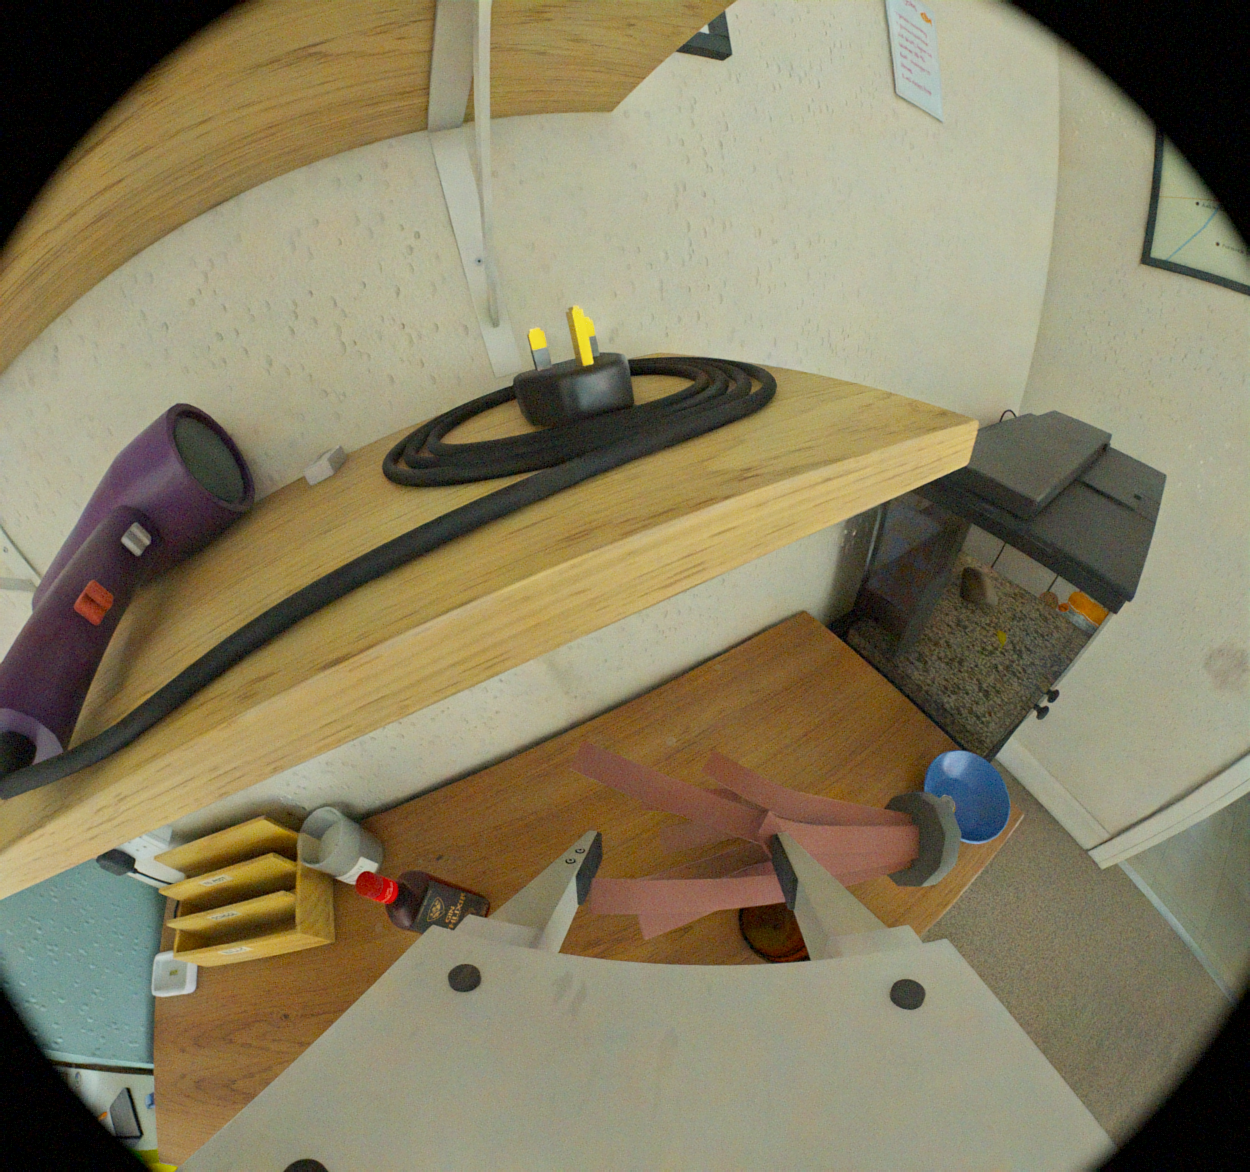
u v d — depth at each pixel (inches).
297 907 11.77
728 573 19.28
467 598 2.76
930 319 14.70
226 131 2.11
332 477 7.30
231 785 2.48
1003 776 37.32
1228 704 11.63
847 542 22.62
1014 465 12.27
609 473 3.98
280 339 6.65
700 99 6.27
